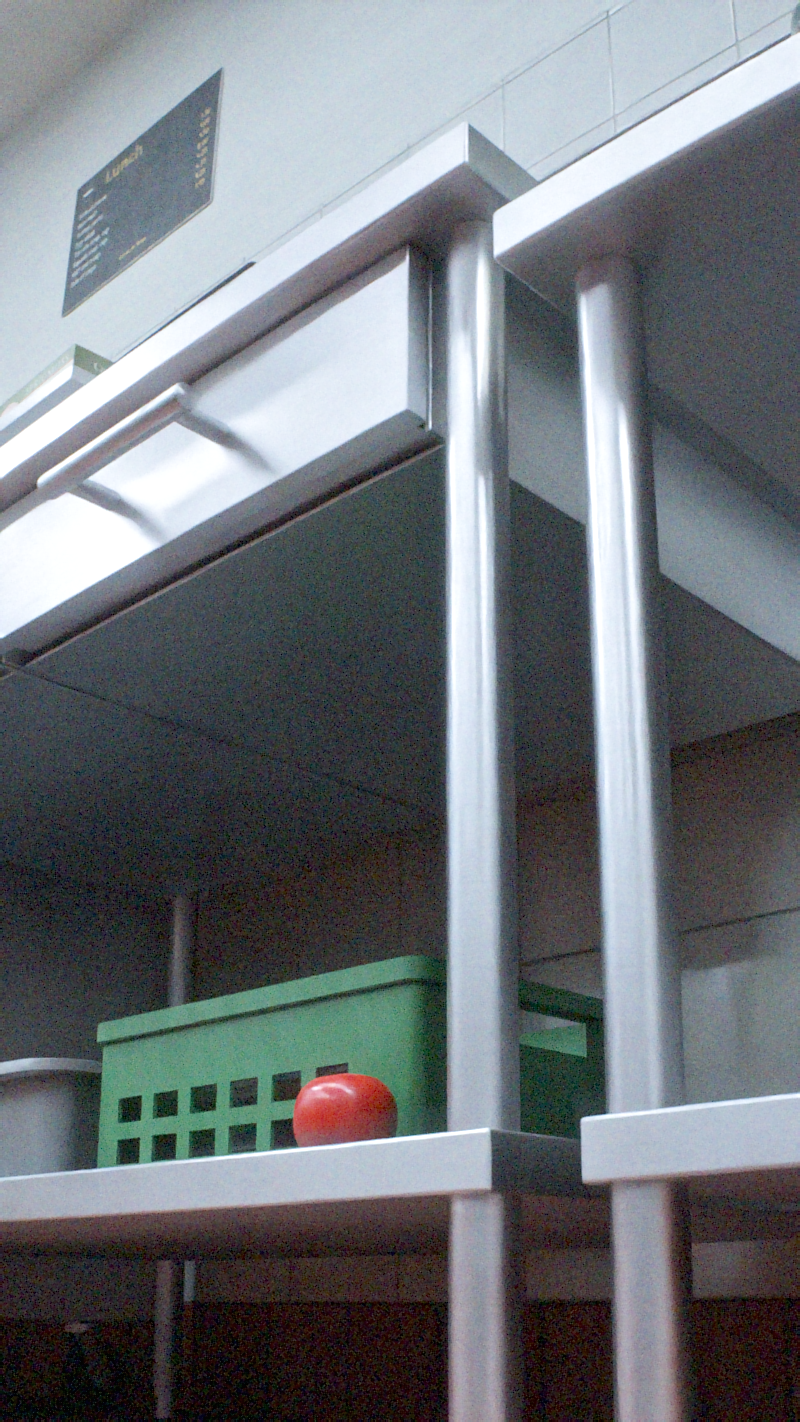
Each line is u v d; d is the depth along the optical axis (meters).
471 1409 0.754
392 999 1.033
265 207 2.524
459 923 0.828
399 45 2.353
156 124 2.882
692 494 1.210
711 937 1.585
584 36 2.034
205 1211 0.931
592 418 0.838
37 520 1.256
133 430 1.059
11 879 1.986
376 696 1.375
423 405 0.951
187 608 1.195
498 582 0.885
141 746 1.491
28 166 3.304
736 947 1.561
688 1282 0.707
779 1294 1.444
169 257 2.723
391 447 0.991
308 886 2.058
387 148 2.308
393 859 1.951
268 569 1.133
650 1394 0.685
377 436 0.967
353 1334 1.828
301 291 1.027
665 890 0.756
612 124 1.954
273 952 2.081
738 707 1.402
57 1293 1.917
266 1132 1.096
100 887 2.097
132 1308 2.002
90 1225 1.109
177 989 2.072
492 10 2.199
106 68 3.137
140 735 1.462
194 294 2.625
